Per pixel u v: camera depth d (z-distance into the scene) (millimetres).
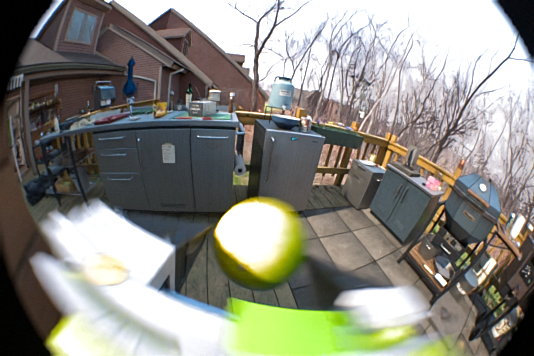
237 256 89
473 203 562
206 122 958
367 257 1263
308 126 1347
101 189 1317
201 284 865
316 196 2118
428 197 1111
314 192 2205
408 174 1380
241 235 92
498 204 377
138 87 4447
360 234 1545
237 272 90
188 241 64
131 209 1083
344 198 2185
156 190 1070
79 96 2476
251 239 90
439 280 757
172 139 945
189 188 1149
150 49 3823
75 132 591
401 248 1370
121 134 789
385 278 1041
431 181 1167
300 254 101
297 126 1566
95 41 1892
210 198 1241
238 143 1311
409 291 885
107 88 1868
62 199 850
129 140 833
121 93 4228
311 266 107
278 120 1231
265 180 1339
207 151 1061
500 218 521
